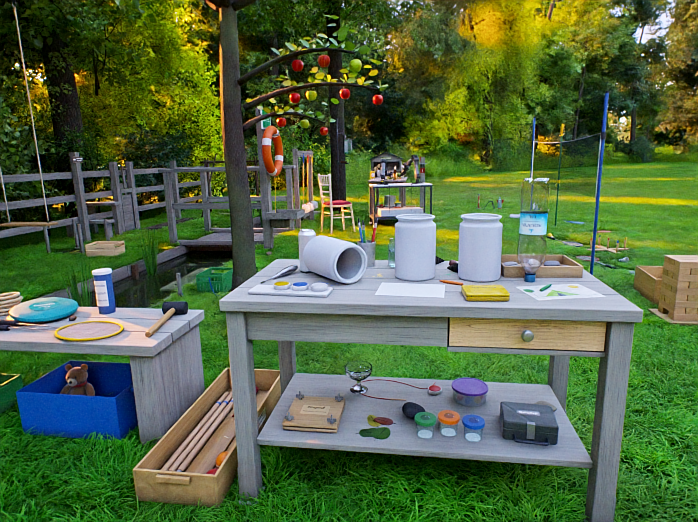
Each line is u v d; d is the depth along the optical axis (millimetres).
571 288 1474
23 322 2054
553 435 1497
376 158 9737
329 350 2798
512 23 28711
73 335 1886
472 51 27446
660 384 2307
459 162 27450
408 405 1679
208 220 7573
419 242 1569
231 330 1473
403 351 2725
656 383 2315
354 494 1593
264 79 18528
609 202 10185
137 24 13090
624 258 4922
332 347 2846
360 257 1630
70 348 1854
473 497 1558
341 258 1735
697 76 49415
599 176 3955
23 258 5756
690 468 1683
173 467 1734
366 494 1620
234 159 3347
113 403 1929
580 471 1636
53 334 1946
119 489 1630
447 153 27236
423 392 1862
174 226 6525
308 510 1550
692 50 44580
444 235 6739
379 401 1801
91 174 7090
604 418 1355
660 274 3908
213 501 1572
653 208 8904
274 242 6383
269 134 5545
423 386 1911
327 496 1586
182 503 1593
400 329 1410
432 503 1535
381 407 1758
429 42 26364
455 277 1642
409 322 1402
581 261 4990
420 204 10492
